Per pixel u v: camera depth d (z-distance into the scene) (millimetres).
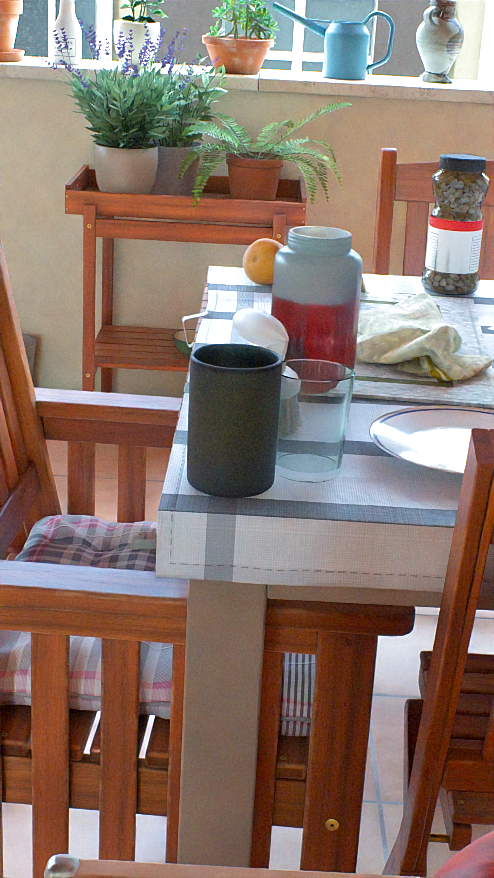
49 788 1397
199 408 1127
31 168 3628
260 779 1375
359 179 3622
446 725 1171
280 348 1281
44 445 1836
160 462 3367
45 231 3688
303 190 3342
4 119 3583
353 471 1223
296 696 1419
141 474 1866
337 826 1377
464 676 1553
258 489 1149
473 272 1895
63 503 3086
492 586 1127
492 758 1196
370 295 1862
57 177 3635
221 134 3509
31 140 3601
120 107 3142
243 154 3313
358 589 1146
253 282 1920
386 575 1128
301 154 3274
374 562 1124
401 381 1483
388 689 2366
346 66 3565
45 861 1430
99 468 3306
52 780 1393
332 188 3632
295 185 3576
